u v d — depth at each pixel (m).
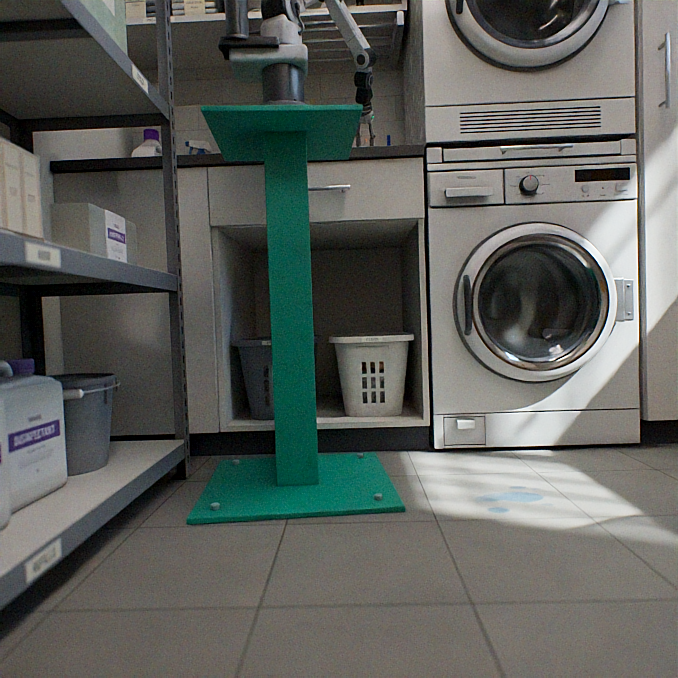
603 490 1.169
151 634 0.681
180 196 1.526
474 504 1.110
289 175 1.212
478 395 1.522
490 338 1.482
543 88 1.485
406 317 1.944
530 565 0.833
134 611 0.738
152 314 1.541
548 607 0.712
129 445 1.342
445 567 0.836
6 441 0.847
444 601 0.736
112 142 1.938
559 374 1.473
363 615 0.708
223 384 1.563
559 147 1.444
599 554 0.862
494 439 1.528
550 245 1.471
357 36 1.470
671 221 1.483
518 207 1.499
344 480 1.266
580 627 0.664
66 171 1.528
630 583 0.767
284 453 1.233
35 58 1.068
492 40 1.440
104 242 1.097
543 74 1.483
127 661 0.628
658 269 1.489
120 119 1.366
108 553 0.931
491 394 1.521
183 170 1.523
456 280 1.514
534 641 0.639
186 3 1.821
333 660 0.617
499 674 0.583
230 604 0.748
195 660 0.625
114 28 1.211
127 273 1.049
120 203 1.531
